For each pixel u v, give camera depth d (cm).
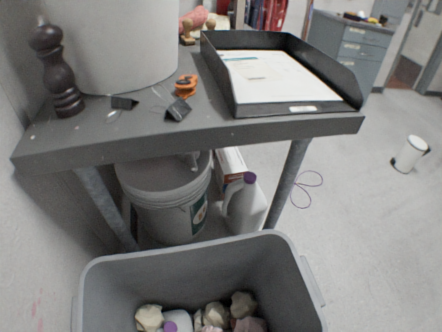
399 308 87.2
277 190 61.8
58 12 26.9
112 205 49.5
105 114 34.2
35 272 30.1
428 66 260.0
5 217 25.9
